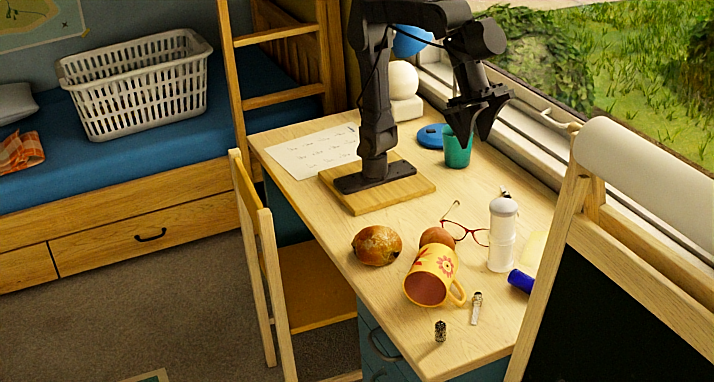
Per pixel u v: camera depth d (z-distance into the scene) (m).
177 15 3.439
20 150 2.523
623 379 0.975
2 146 2.602
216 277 2.664
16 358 2.310
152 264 2.757
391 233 1.478
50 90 3.223
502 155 1.843
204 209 2.789
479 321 1.306
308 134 2.016
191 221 2.789
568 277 1.076
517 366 1.202
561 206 1.074
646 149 0.904
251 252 2.004
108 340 2.381
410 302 1.367
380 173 1.710
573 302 1.068
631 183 0.901
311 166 1.853
